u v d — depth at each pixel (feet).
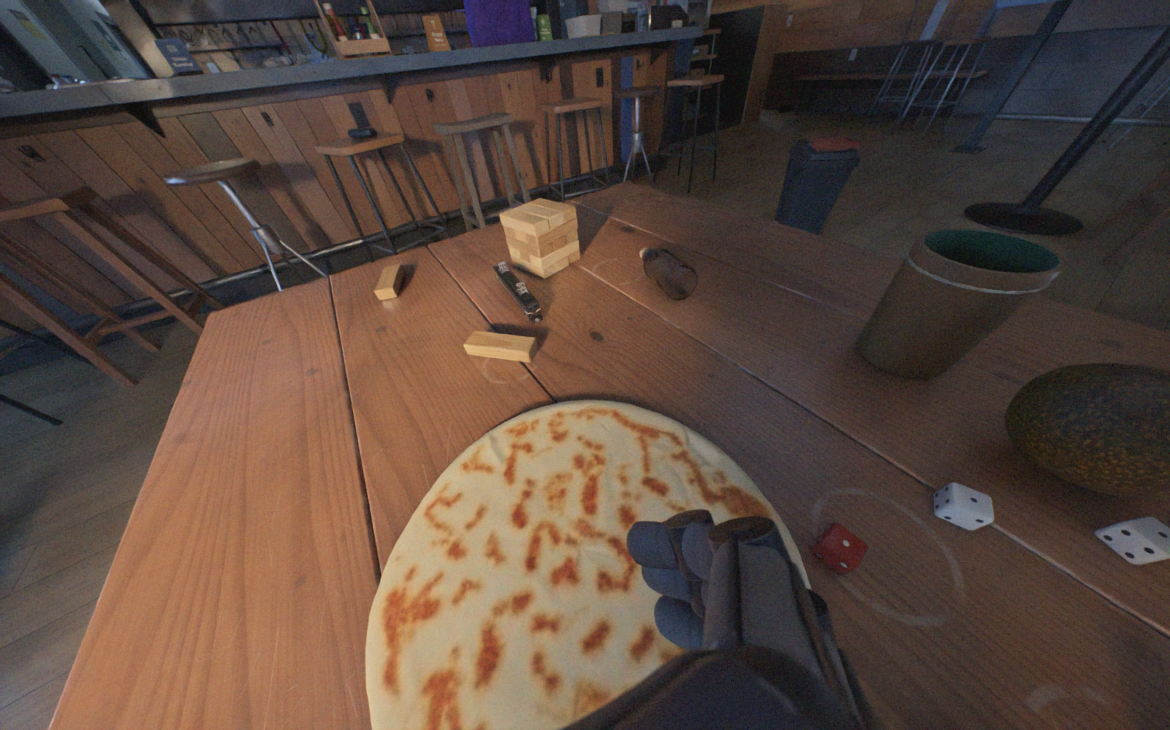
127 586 0.674
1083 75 10.584
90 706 0.543
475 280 1.509
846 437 0.776
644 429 0.806
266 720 0.513
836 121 14.534
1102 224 5.552
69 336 4.501
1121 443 0.519
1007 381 0.851
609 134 9.532
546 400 0.942
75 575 3.090
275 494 0.798
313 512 0.756
